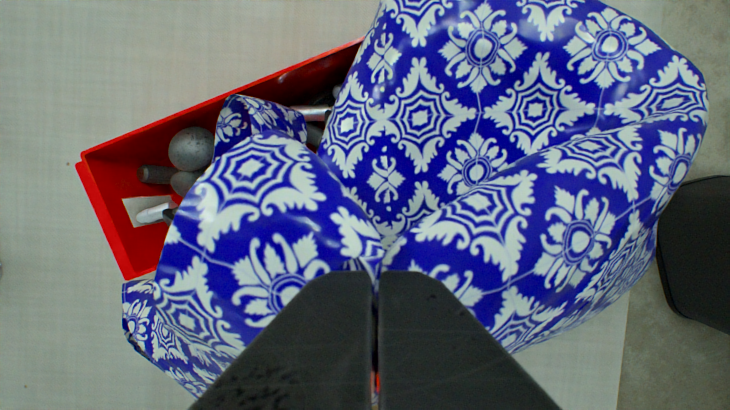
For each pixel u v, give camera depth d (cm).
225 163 12.0
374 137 19.7
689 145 15.2
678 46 114.9
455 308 8.4
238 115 25.9
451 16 18.1
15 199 33.9
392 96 19.1
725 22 114.3
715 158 117.1
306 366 6.9
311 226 10.7
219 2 32.5
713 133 116.6
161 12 32.6
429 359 7.0
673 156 14.9
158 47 32.8
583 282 14.3
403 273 9.7
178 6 32.5
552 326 15.4
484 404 6.2
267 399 6.3
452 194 20.7
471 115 19.6
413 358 7.1
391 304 8.5
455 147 20.0
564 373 34.3
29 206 34.0
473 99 19.3
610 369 34.2
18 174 33.8
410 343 7.4
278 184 11.4
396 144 19.6
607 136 14.9
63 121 33.4
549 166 13.6
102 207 24.9
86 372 35.0
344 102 20.4
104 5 32.6
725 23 114.3
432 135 19.6
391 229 20.7
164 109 33.2
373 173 20.1
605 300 19.9
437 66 18.6
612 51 18.2
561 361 34.3
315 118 28.8
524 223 12.1
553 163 13.7
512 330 13.3
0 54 33.0
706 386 122.2
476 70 18.8
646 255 22.5
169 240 11.7
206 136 25.7
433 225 11.1
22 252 34.3
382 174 20.1
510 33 18.3
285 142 13.0
